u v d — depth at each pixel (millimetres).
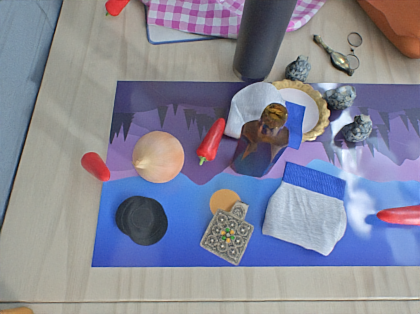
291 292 373
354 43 553
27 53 469
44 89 494
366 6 567
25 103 465
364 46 551
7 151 420
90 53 529
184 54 533
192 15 546
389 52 546
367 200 425
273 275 381
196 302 370
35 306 364
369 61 536
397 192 431
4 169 414
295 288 375
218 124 442
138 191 423
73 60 521
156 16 546
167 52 534
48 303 366
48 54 537
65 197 418
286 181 431
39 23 505
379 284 379
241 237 395
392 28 511
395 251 396
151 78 509
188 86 502
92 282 373
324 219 404
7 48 419
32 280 373
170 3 550
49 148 449
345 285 378
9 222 402
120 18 567
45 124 467
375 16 554
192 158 446
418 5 474
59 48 532
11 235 395
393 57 541
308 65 485
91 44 538
